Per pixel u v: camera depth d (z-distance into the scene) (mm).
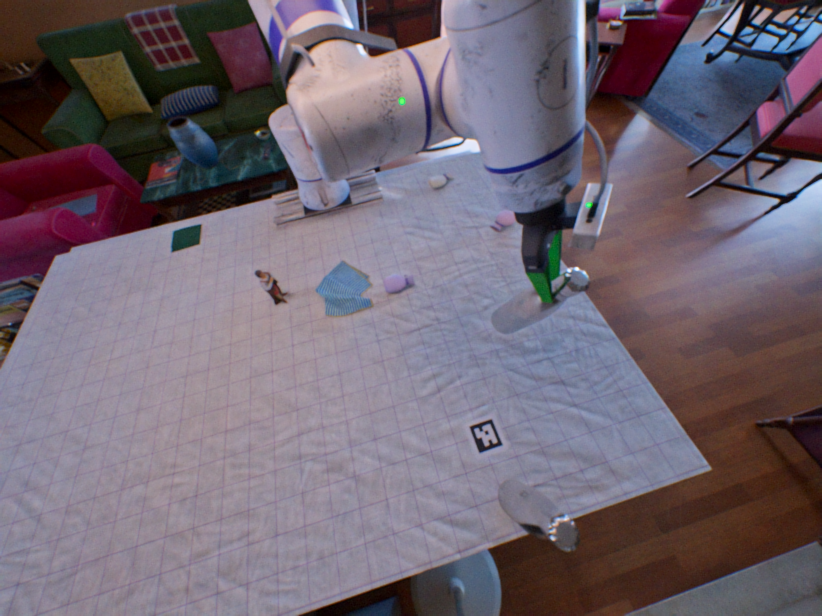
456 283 853
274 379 747
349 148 278
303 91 252
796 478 1148
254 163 1804
